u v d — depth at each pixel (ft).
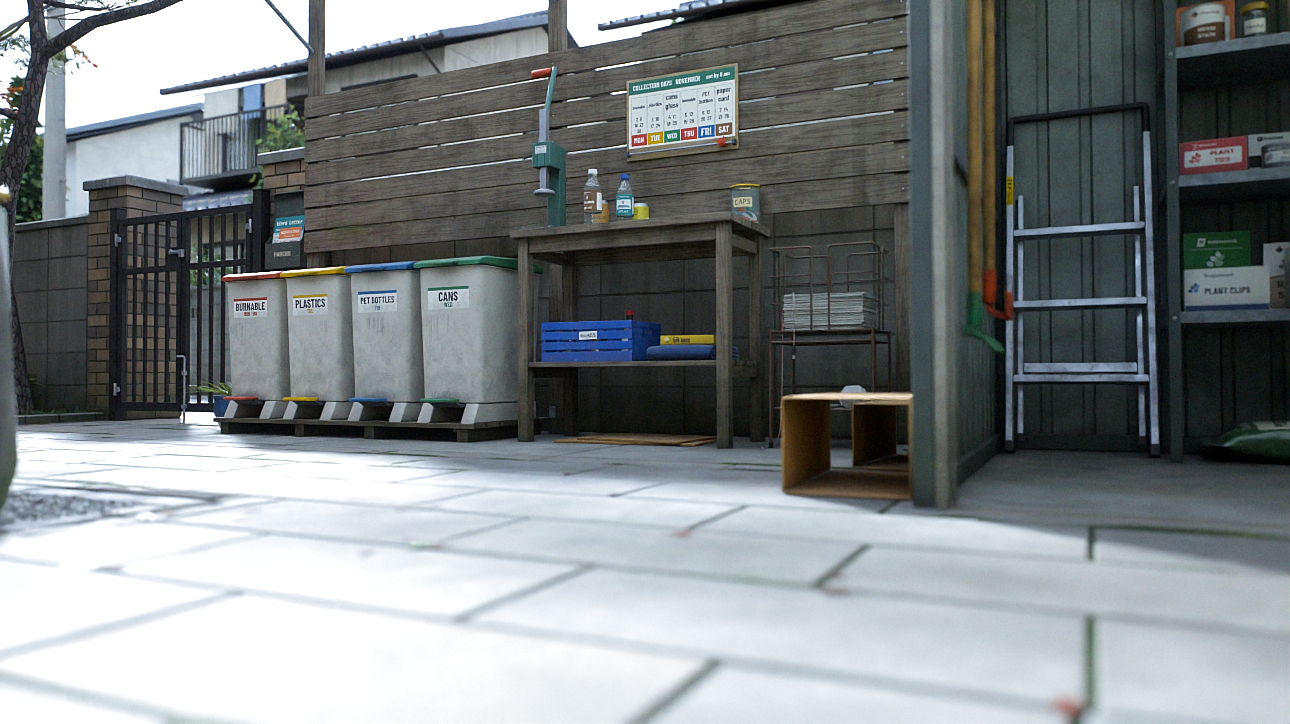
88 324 17.549
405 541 4.544
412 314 11.769
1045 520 5.079
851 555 4.179
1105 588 3.488
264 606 3.278
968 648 2.741
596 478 7.248
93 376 17.458
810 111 11.019
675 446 10.380
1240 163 8.125
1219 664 2.577
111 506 5.891
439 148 13.487
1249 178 8.007
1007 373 9.373
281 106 51.002
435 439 11.678
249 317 12.916
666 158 11.853
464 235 13.259
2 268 4.938
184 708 2.275
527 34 56.822
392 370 11.786
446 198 13.414
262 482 7.049
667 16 44.573
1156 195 9.394
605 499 6.024
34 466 8.386
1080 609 3.180
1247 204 9.046
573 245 10.955
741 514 5.369
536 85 12.755
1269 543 4.393
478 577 3.732
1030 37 9.949
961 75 7.545
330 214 14.417
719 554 4.174
